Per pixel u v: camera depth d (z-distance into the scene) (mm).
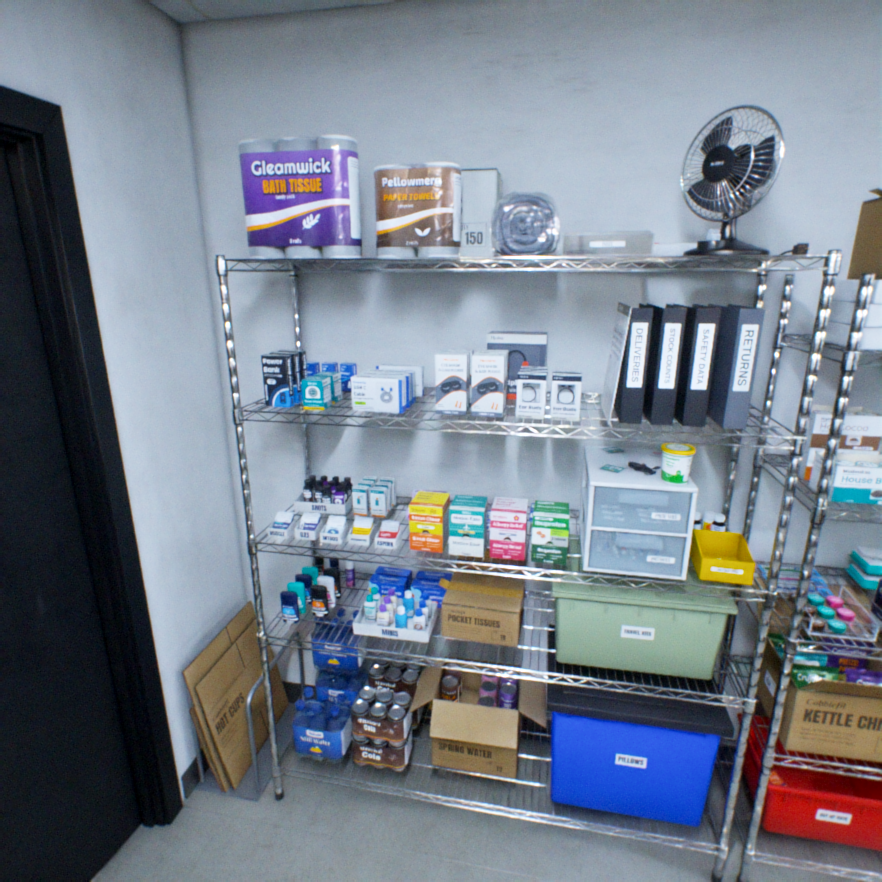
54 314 1411
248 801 1983
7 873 1455
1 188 1303
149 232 1673
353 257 1488
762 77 1502
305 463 2069
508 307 1801
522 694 1895
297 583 1894
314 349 1972
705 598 1533
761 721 1903
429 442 1985
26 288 1377
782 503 1364
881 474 1337
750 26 1476
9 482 1376
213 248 1941
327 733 1922
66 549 1539
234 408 1579
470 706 1836
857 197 1535
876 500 1356
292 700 2443
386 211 1406
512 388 1707
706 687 1567
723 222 1351
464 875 1737
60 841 1597
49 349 1431
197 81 1794
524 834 1865
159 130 1692
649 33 1523
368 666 2318
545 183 1678
